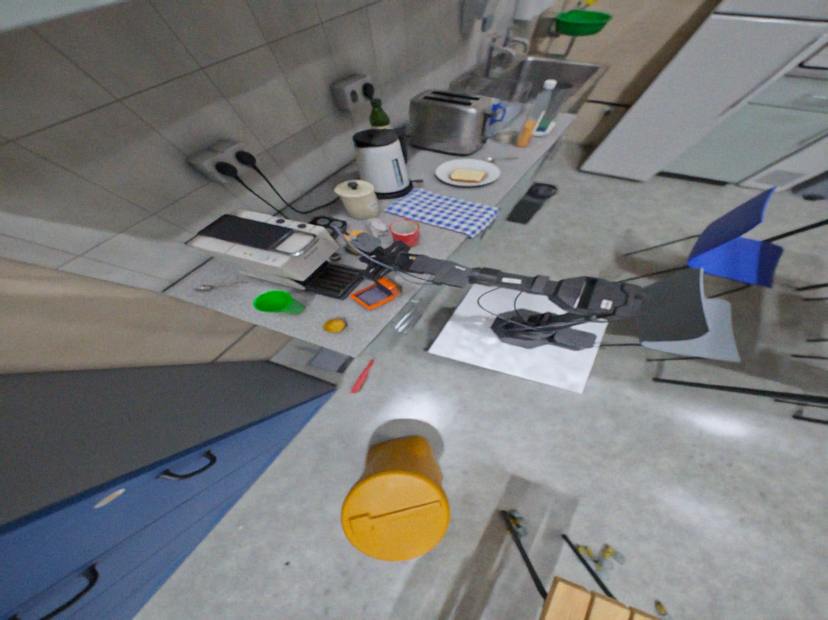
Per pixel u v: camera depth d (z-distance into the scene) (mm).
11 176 379
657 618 676
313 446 1226
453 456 1198
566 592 691
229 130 564
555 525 1073
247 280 690
